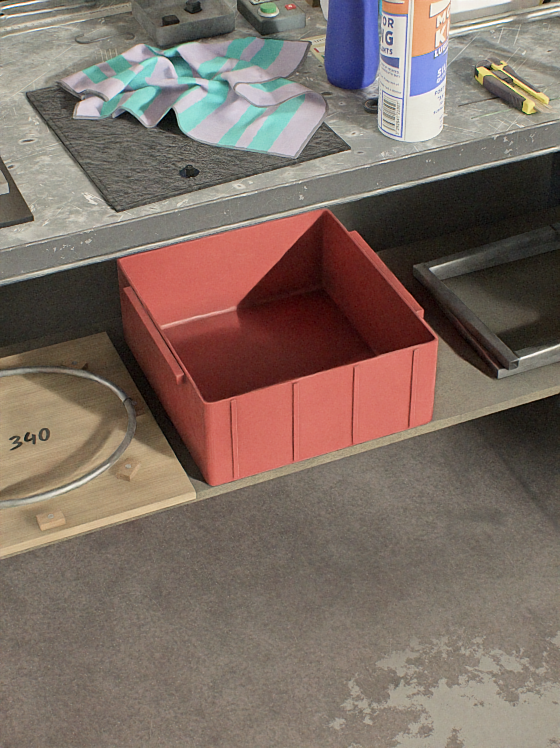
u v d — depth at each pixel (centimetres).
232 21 209.7
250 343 244.0
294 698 225.1
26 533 208.7
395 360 217.4
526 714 222.3
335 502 258.5
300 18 210.6
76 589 243.1
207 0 218.2
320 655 231.6
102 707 224.1
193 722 221.8
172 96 195.3
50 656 232.0
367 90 197.2
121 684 227.5
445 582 243.4
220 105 193.3
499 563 246.6
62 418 228.1
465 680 227.5
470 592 241.6
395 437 227.4
